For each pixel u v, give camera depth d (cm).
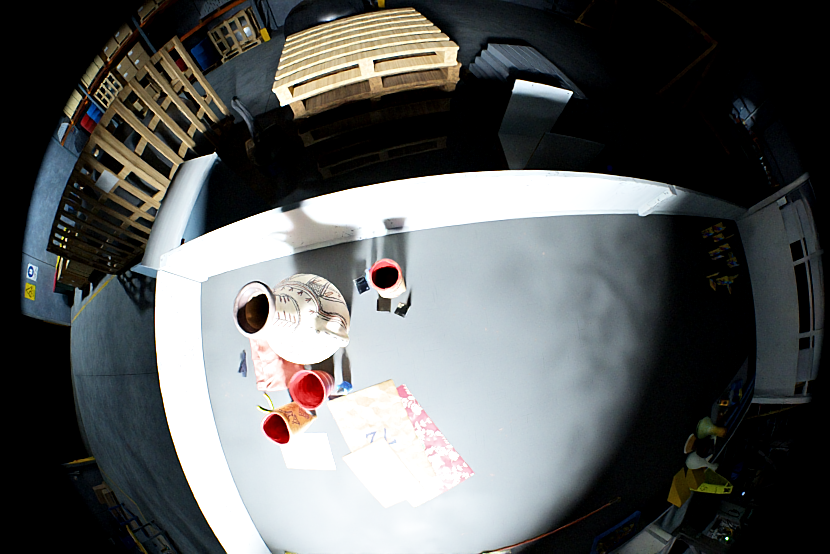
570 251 83.9
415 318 79.1
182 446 46.9
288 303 47.5
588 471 68.0
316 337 51.6
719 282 81.1
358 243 83.4
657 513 57.0
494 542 62.5
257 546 51.9
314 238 78.8
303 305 51.7
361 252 82.8
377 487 68.0
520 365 76.5
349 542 62.1
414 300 80.1
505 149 179.1
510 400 74.4
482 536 63.5
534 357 77.0
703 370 73.7
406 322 78.8
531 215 86.1
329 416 72.9
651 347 77.0
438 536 63.8
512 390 75.0
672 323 78.9
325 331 51.5
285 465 68.5
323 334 51.1
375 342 77.6
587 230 85.7
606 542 55.2
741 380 66.9
